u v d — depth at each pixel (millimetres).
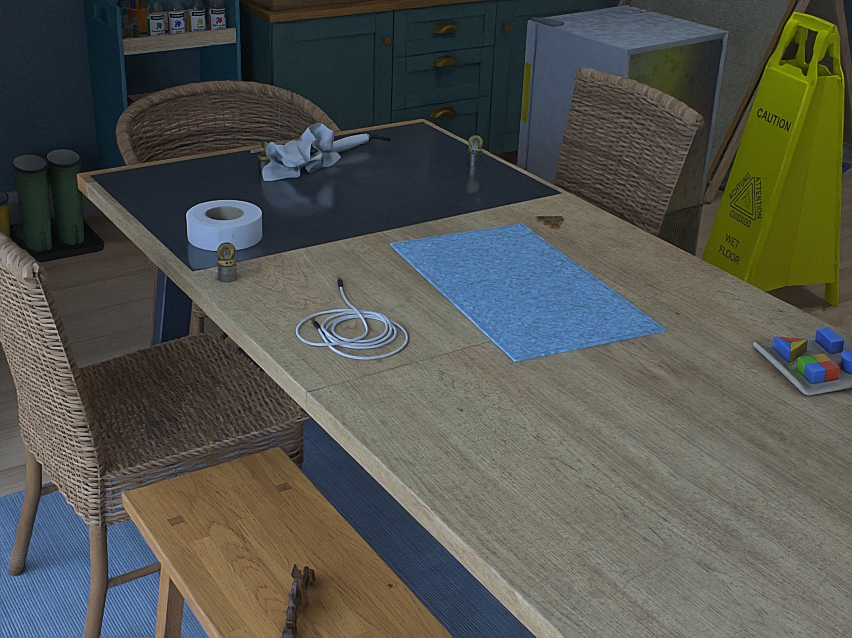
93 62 4239
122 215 2614
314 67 4324
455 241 2539
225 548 2041
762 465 1813
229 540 2061
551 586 1542
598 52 3731
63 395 2098
